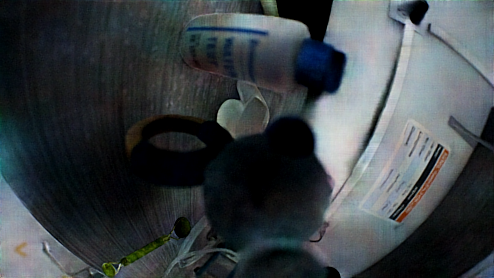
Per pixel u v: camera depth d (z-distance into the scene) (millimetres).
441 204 195
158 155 66
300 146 54
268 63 73
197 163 72
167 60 94
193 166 70
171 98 115
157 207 147
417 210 259
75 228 54
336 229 420
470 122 117
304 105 373
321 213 51
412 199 267
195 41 87
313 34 288
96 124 65
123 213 103
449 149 177
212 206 55
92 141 65
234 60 82
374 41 235
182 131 119
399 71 216
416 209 261
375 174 324
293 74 80
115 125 78
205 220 269
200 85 138
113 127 77
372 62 257
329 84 73
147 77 87
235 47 77
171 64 99
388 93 255
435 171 214
